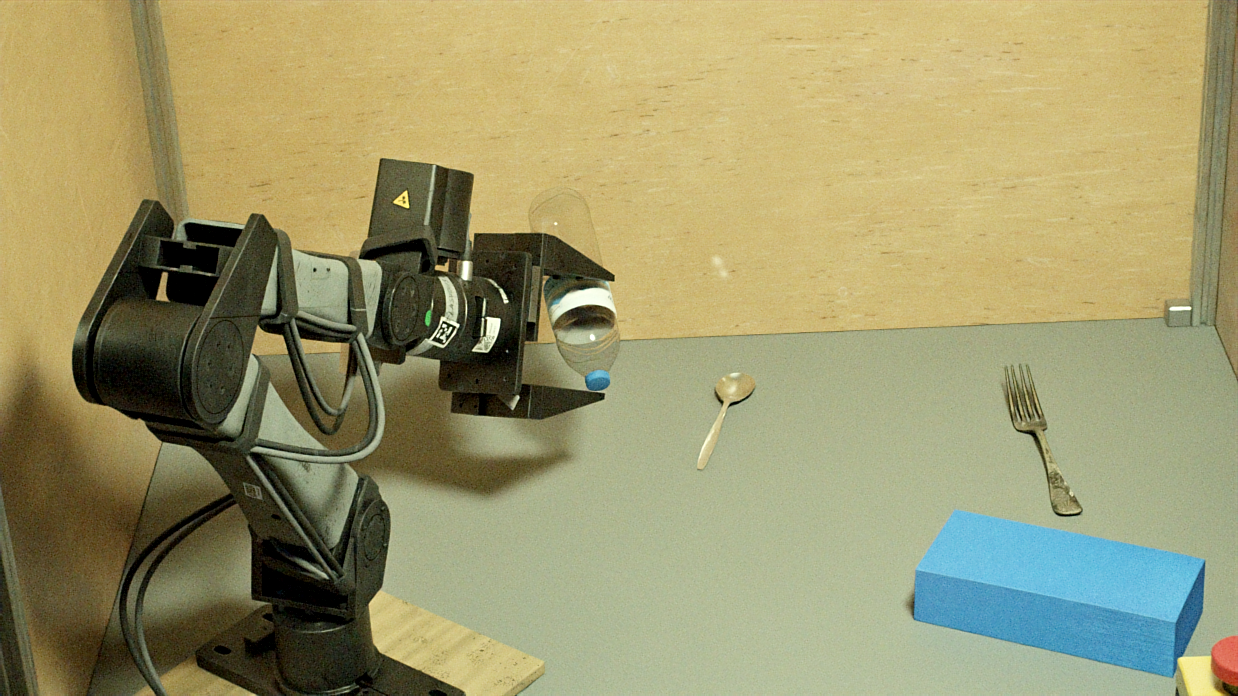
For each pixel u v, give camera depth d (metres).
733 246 2.151
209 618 1.859
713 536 1.922
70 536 1.758
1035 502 1.943
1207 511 1.922
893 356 2.147
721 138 2.104
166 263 1.522
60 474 1.737
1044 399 2.075
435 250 1.767
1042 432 2.005
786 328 2.188
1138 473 1.972
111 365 1.467
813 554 1.896
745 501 1.963
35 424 1.676
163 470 2.040
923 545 1.899
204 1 2.045
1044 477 1.973
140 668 1.665
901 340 2.170
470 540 1.933
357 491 1.697
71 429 1.774
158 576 1.909
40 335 1.699
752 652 1.793
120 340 1.466
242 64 2.071
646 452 2.031
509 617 1.843
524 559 1.907
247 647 1.787
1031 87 2.084
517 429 2.071
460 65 2.072
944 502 1.949
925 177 2.121
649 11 2.051
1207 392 2.073
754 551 1.903
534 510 1.965
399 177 1.771
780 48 2.067
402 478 2.014
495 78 2.078
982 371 2.118
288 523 1.653
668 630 1.820
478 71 2.075
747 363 2.148
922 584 1.800
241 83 2.079
